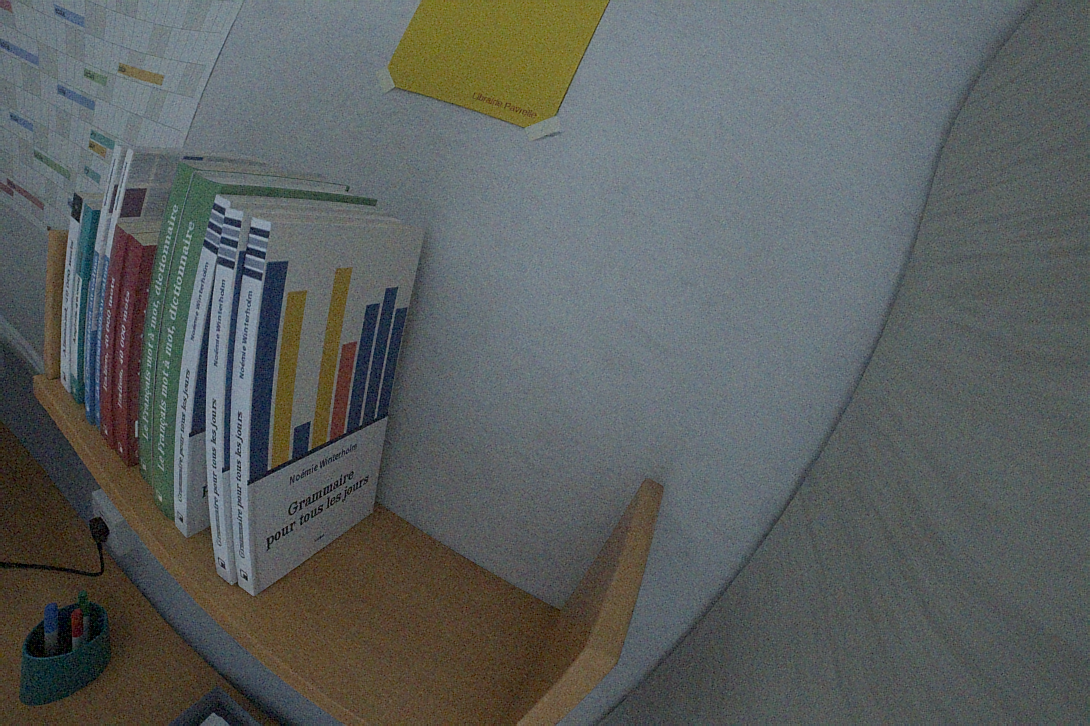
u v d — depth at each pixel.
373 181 0.395
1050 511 0.097
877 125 0.268
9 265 0.710
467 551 0.424
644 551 0.271
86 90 0.534
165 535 0.284
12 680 0.504
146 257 0.268
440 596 0.368
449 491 0.419
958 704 0.095
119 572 0.682
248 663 0.605
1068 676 0.083
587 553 0.389
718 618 0.317
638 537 0.283
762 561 0.304
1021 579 0.095
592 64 0.328
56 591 0.596
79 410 0.326
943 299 0.197
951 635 0.104
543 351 0.374
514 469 0.397
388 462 0.433
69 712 0.495
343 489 0.365
